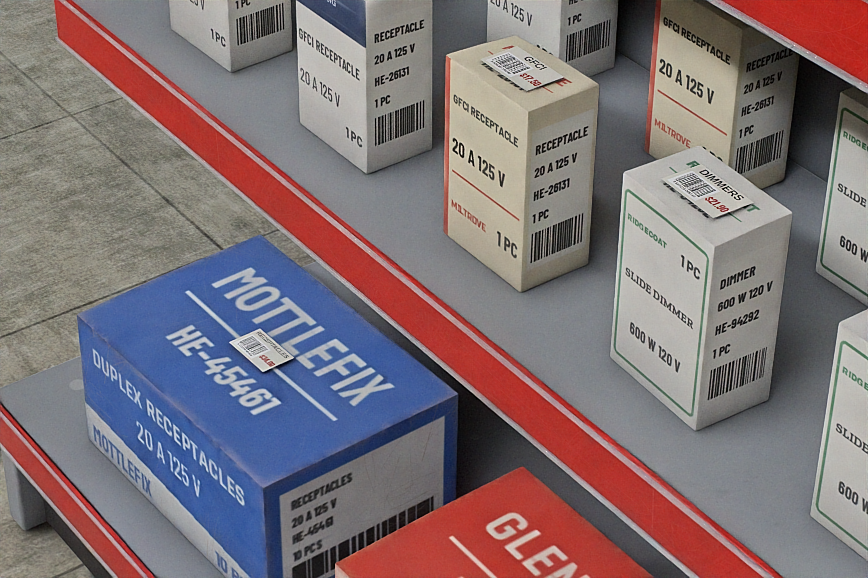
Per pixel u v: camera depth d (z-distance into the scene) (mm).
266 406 1422
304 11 1289
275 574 1404
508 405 1158
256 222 2062
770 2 868
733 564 1032
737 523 1044
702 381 1081
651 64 1284
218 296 1523
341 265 1264
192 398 1427
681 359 1089
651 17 1386
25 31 2365
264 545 1385
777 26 870
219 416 1412
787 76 1247
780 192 1285
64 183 2115
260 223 2060
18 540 1693
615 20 1383
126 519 1506
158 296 1524
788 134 1275
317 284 1535
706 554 1048
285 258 1561
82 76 2286
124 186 2111
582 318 1180
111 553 1500
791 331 1171
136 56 1404
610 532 1500
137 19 1453
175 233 2045
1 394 1620
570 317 1180
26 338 1908
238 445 1388
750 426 1104
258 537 1388
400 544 1315
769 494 1061
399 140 1299
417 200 1274
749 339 1085
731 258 1044
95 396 1534
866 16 825
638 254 1092
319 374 1452
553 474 1550
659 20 1263
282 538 1391
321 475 1385
